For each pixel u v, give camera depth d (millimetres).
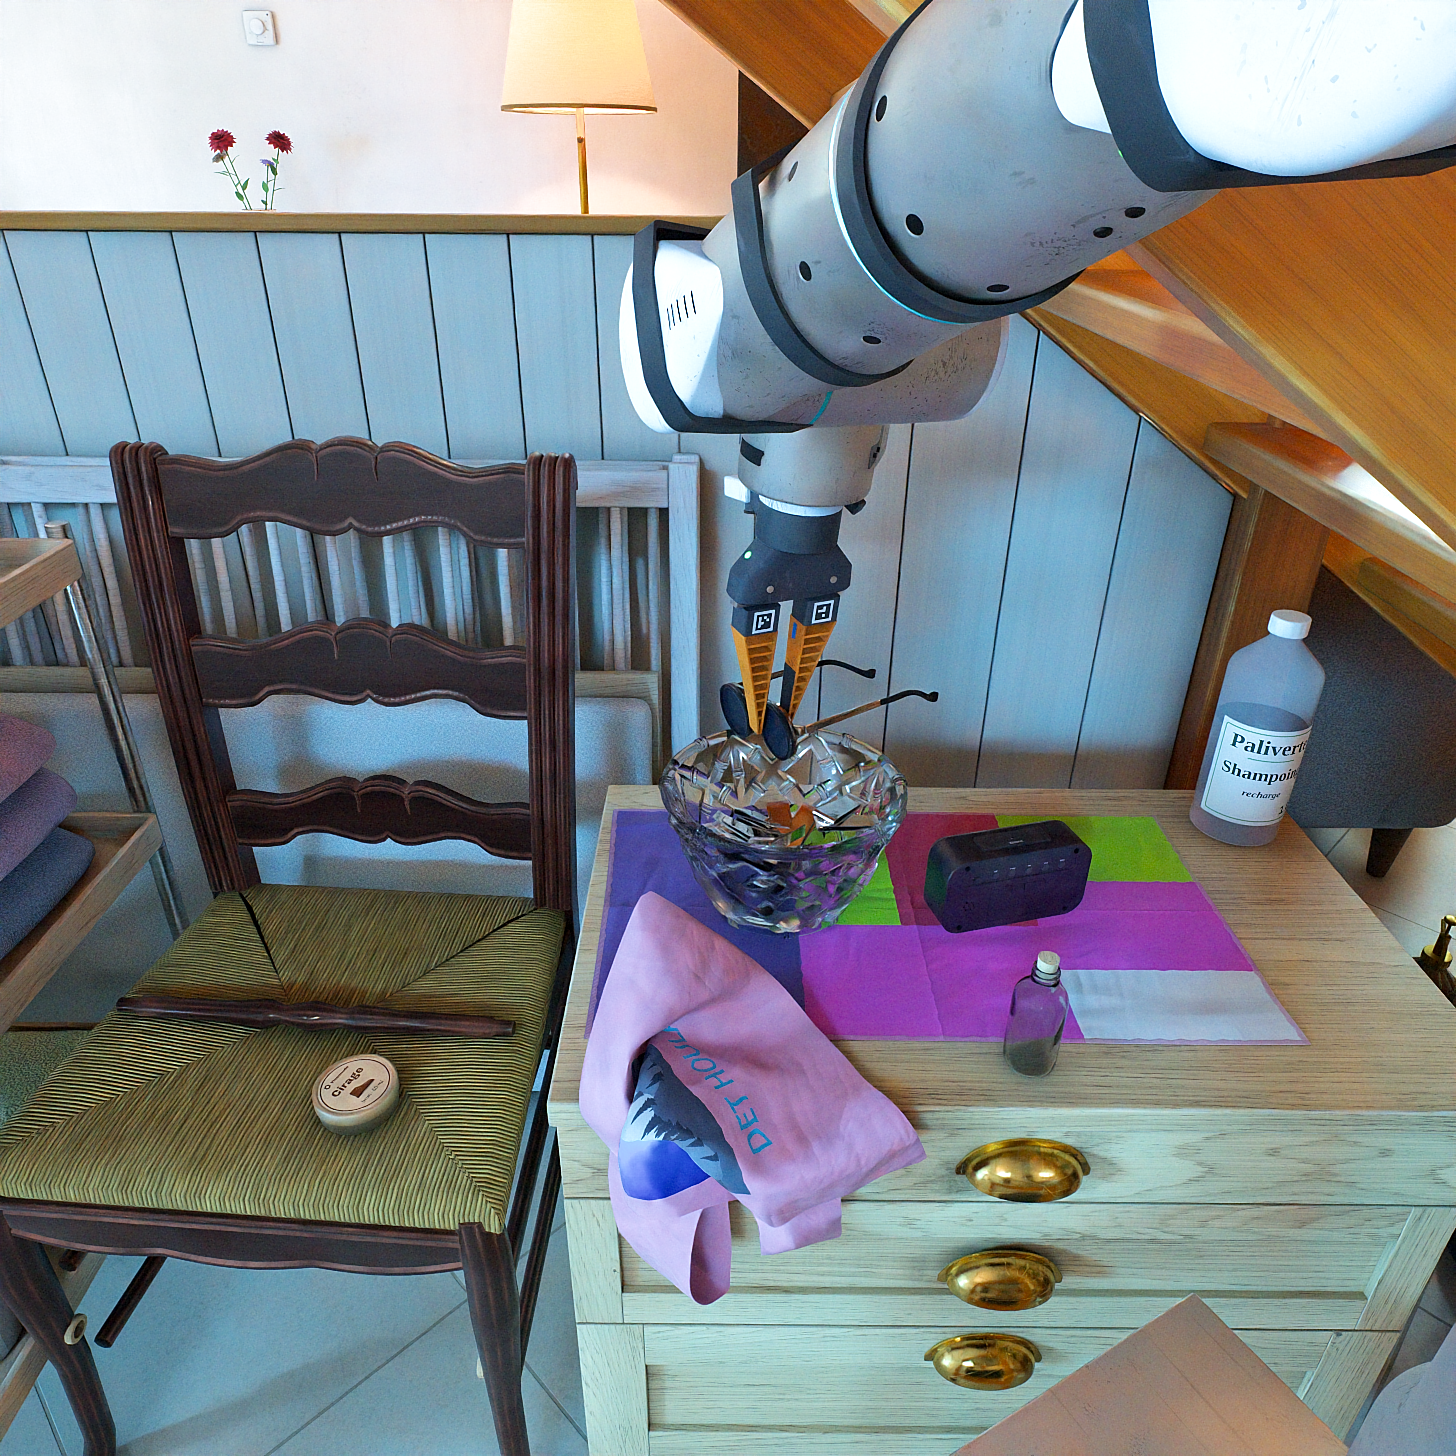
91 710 1330
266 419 1382
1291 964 885
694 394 538
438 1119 906
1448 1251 1307
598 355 1353
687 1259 774
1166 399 1336
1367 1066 785
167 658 1072
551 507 994
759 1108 732
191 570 1483
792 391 510
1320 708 1734
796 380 497
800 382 498
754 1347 920
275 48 3142
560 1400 1143
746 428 575
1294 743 980
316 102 3208
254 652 1085
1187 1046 802
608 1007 742
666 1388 964
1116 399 1364
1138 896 964
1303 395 516
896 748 1615
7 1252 888
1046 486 1419
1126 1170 807
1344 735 1768
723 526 1448
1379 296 489
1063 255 349
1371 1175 808
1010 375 1350
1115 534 1450
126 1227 867
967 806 1100
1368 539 1011
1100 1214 832
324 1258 866
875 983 860
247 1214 855
